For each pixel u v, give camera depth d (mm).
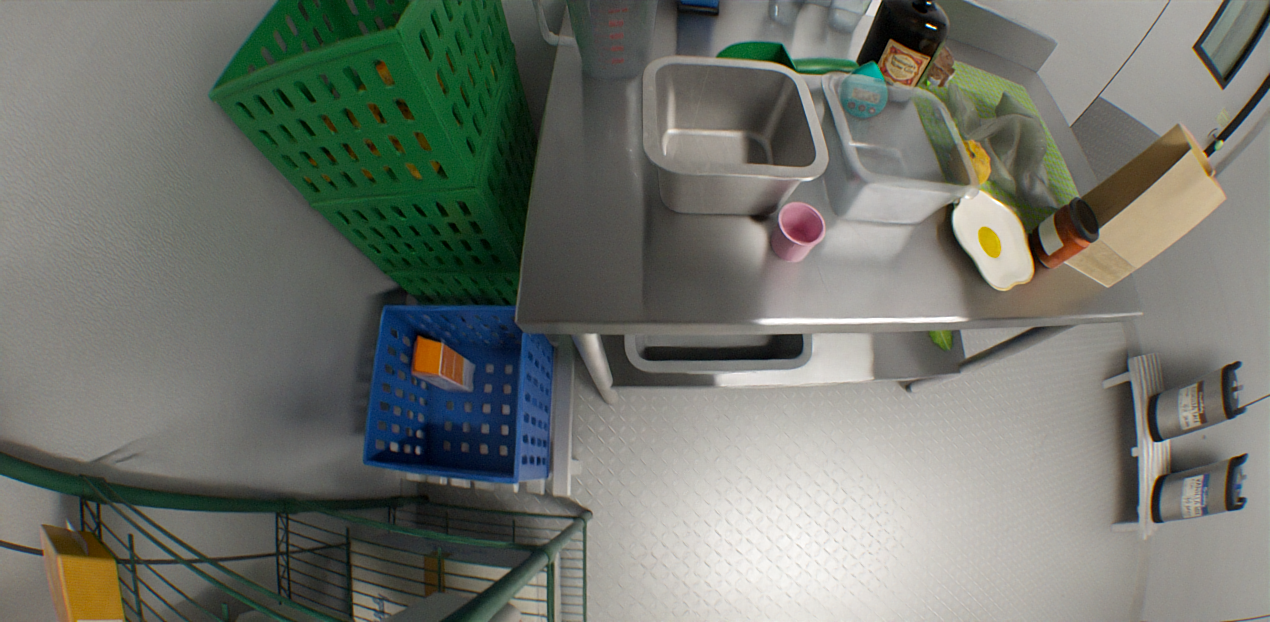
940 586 1005
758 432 1216
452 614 265
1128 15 379
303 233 711
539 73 850
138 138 285
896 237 461
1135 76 535
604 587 1060
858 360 988
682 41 579
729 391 1260
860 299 433
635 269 446
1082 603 860
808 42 589
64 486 129
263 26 394
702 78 438
